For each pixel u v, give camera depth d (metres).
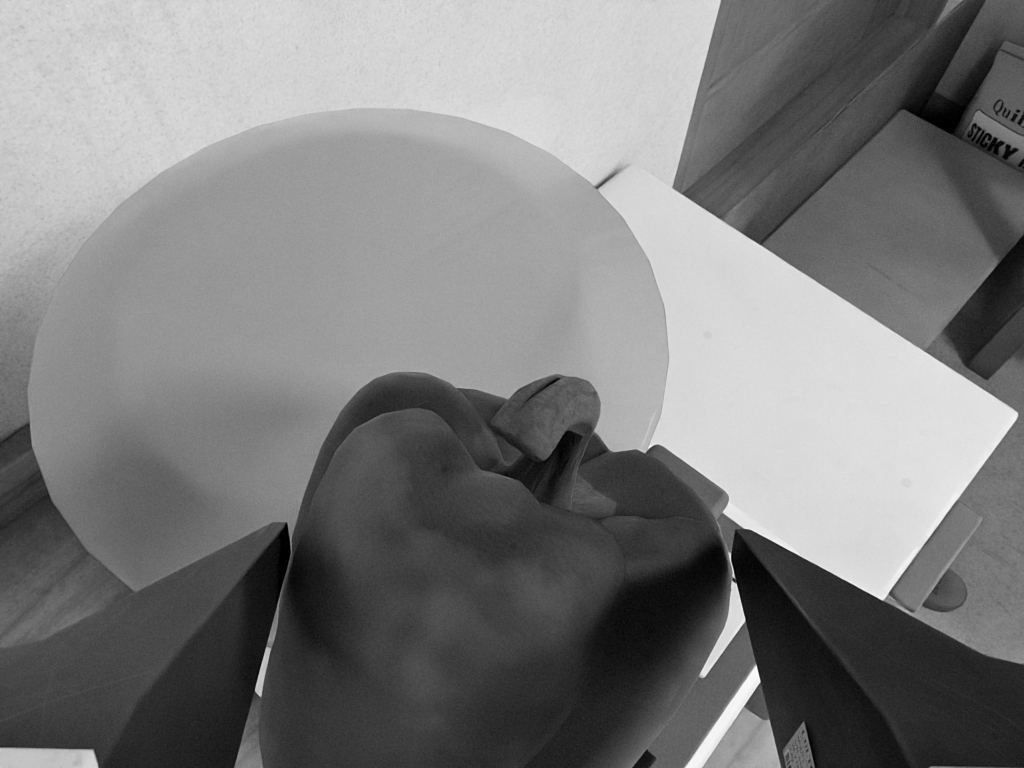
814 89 1.289
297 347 0.229
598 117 0.700
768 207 1.294
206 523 0.209
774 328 0.683
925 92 1.648
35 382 0.240
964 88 1.662
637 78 0.708
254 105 0.419
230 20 0.378
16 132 0.336
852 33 1.288
